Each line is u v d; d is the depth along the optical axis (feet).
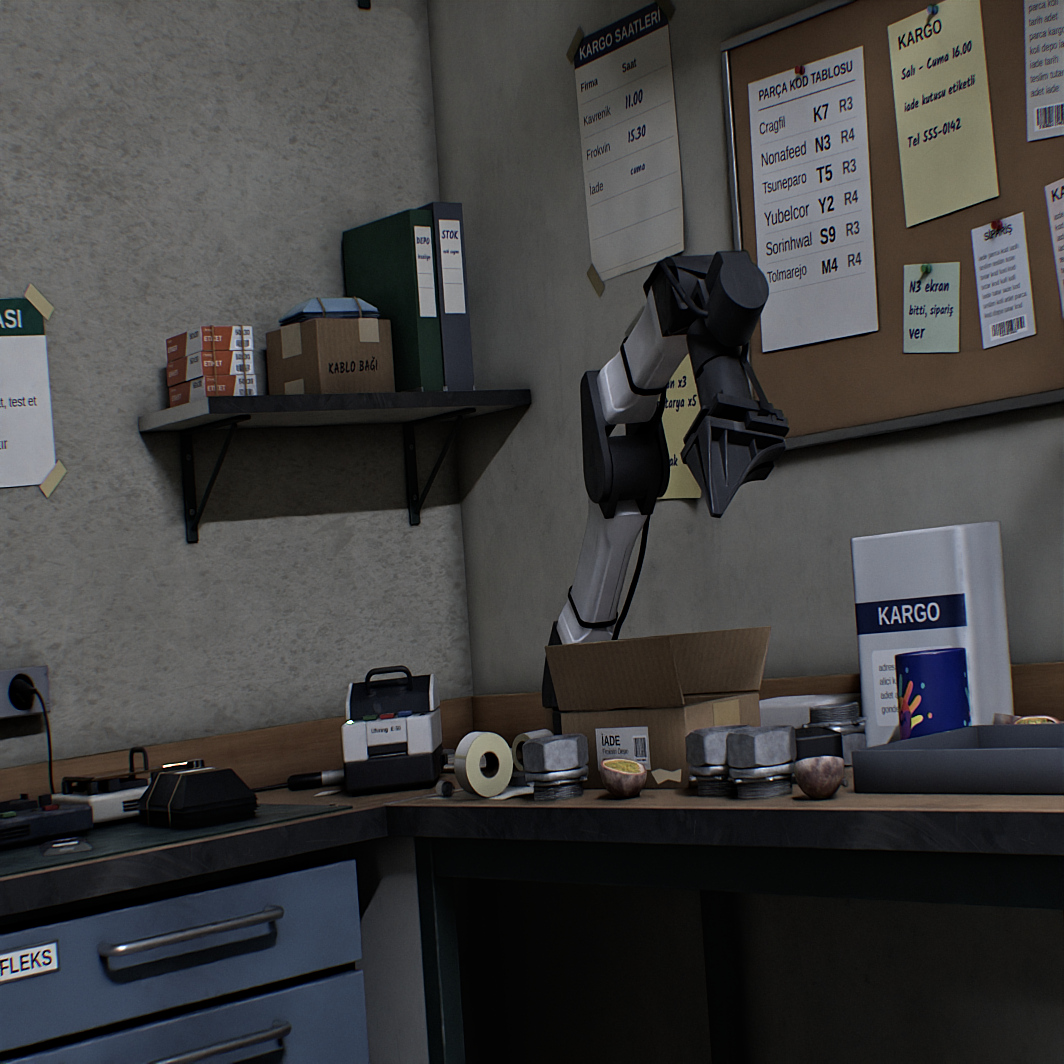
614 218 9.957
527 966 10.712
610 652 7.786
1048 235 7.992
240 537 10.036
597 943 10.277
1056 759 6.148
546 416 10.419
